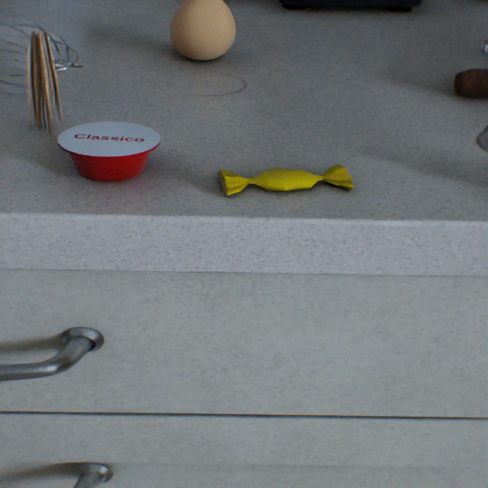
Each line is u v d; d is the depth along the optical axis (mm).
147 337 532
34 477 619
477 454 597
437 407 570
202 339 533
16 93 596
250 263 472
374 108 590
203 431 582
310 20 760
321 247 466
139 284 507
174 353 540
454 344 537
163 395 561
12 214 453
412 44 710
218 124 560
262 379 553
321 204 471
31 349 537
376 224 458
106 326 526
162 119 565
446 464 603
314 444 590
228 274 503
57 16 749
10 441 586
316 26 745
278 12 778
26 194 472
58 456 595
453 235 462
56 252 467
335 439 587
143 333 530
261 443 589
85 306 517
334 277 506
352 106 592
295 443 589
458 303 518
